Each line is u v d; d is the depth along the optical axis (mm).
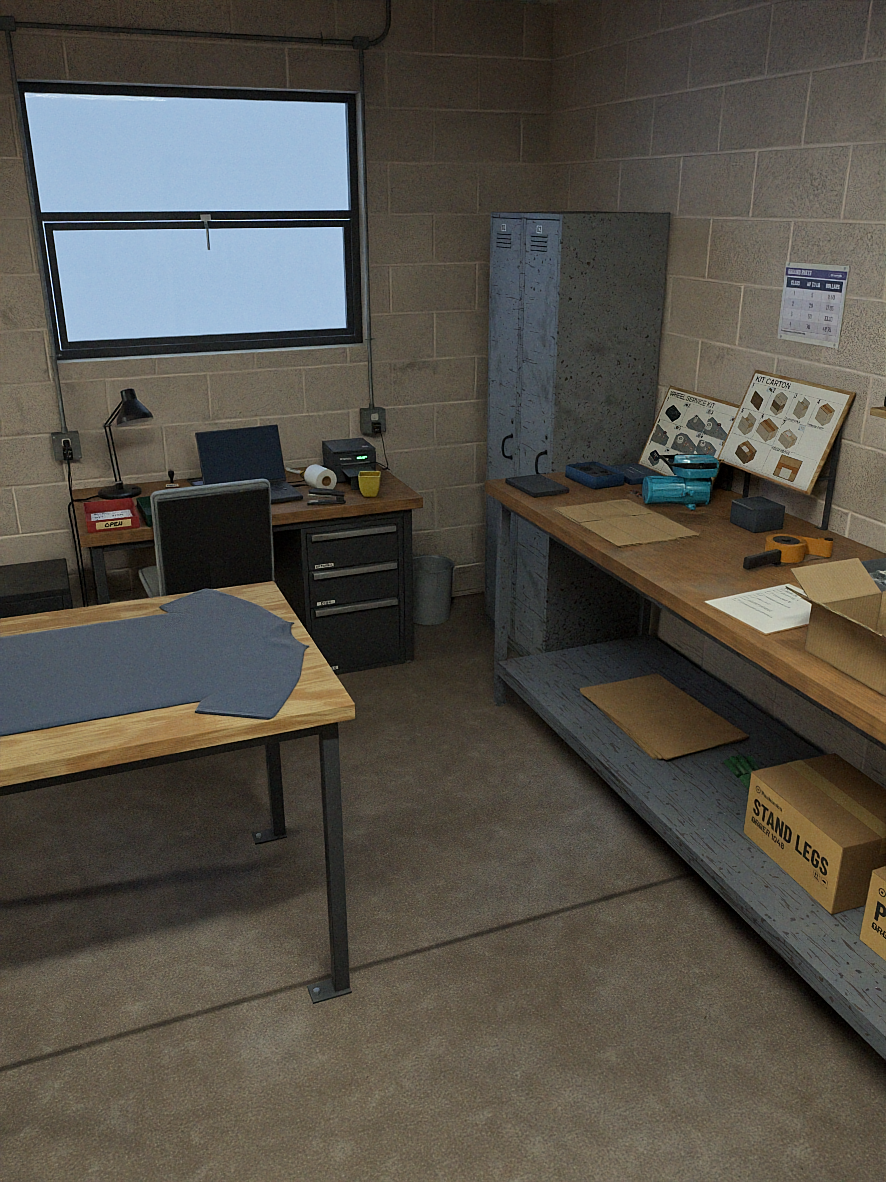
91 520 3626
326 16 3792
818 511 3057
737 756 3082
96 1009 2402
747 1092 2175
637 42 3595
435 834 3060
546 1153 2037
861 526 2900
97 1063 2252
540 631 3990
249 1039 2315
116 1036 2324
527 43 4108
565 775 3372
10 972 2517
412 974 2508
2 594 3703
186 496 3449
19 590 3741
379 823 3115
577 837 3045
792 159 2956
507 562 3614
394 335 4323
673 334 3638
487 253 4353
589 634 4037
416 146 4083
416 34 3934
